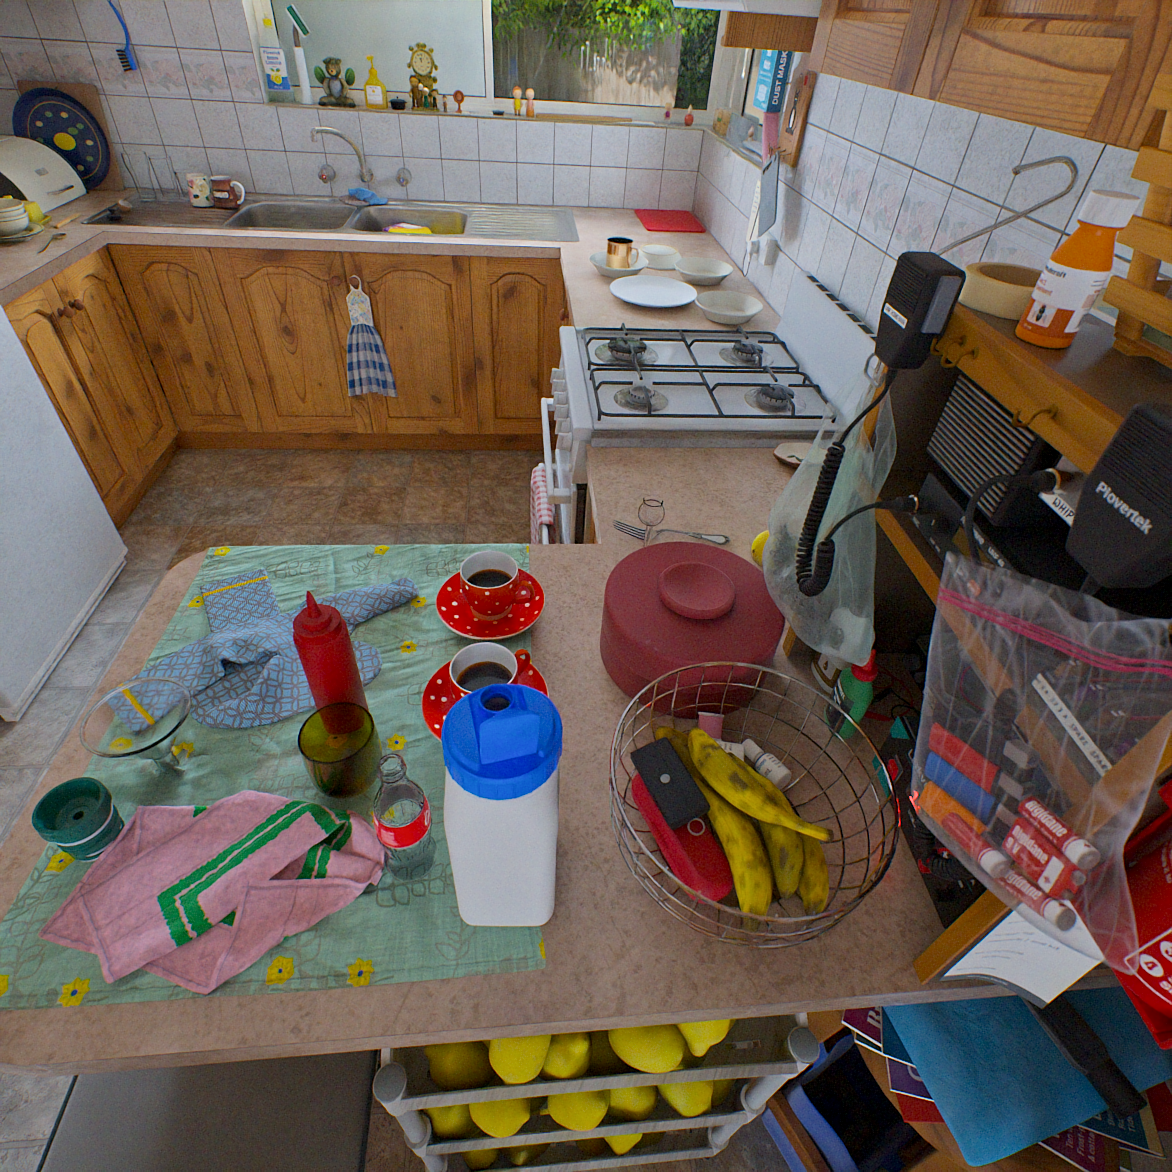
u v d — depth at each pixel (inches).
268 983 22.98
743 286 84.68
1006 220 31.09
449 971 23.57
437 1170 40.09
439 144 104.75
